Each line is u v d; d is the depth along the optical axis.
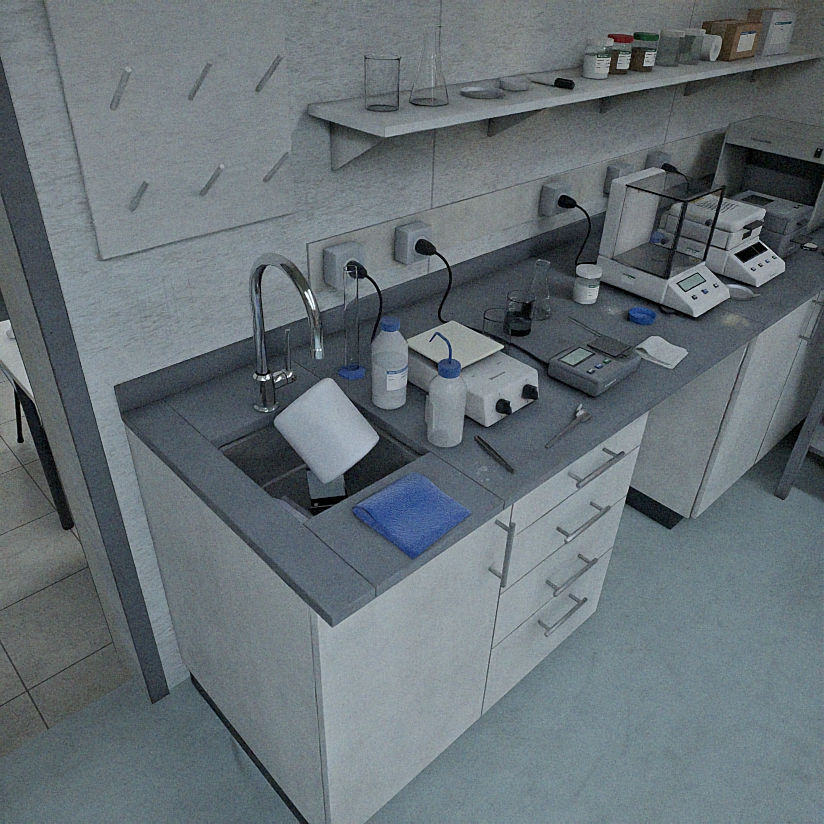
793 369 2.461
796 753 1.829
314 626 1.094
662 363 1.670
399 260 1.770
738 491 2.698
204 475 1.279
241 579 1.262
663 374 1.635
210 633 1.558
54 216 1.192
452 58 1.648
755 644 2.111
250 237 1.479
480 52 1.701
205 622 1.554
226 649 1.510
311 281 1.627
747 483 2.740
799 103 2.727
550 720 1.884
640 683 1.988
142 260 1.335
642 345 1.696
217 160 1.336
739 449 2.416
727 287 2.057
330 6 1.376
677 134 2.526
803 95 2.707
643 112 2.311
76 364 1.320
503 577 1.395
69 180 1.184
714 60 2.181
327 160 1.529
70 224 1.216
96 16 1.092
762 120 2.583
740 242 2.103
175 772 1.731
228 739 1.807
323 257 1.621
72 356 1.308
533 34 1.800
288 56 1.361
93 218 1.225
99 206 1.221
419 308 1.871
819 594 2.283
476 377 1.454
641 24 2.097
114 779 1.711
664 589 2.279
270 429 1.448
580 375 1.530
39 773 1.715
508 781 1.744
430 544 1.154
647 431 2.401
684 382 1.631
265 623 1.255
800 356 2.451
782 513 2.603
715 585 2.300
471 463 1.337
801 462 2.575
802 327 2.303
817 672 2.037
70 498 1.642
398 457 1.432
